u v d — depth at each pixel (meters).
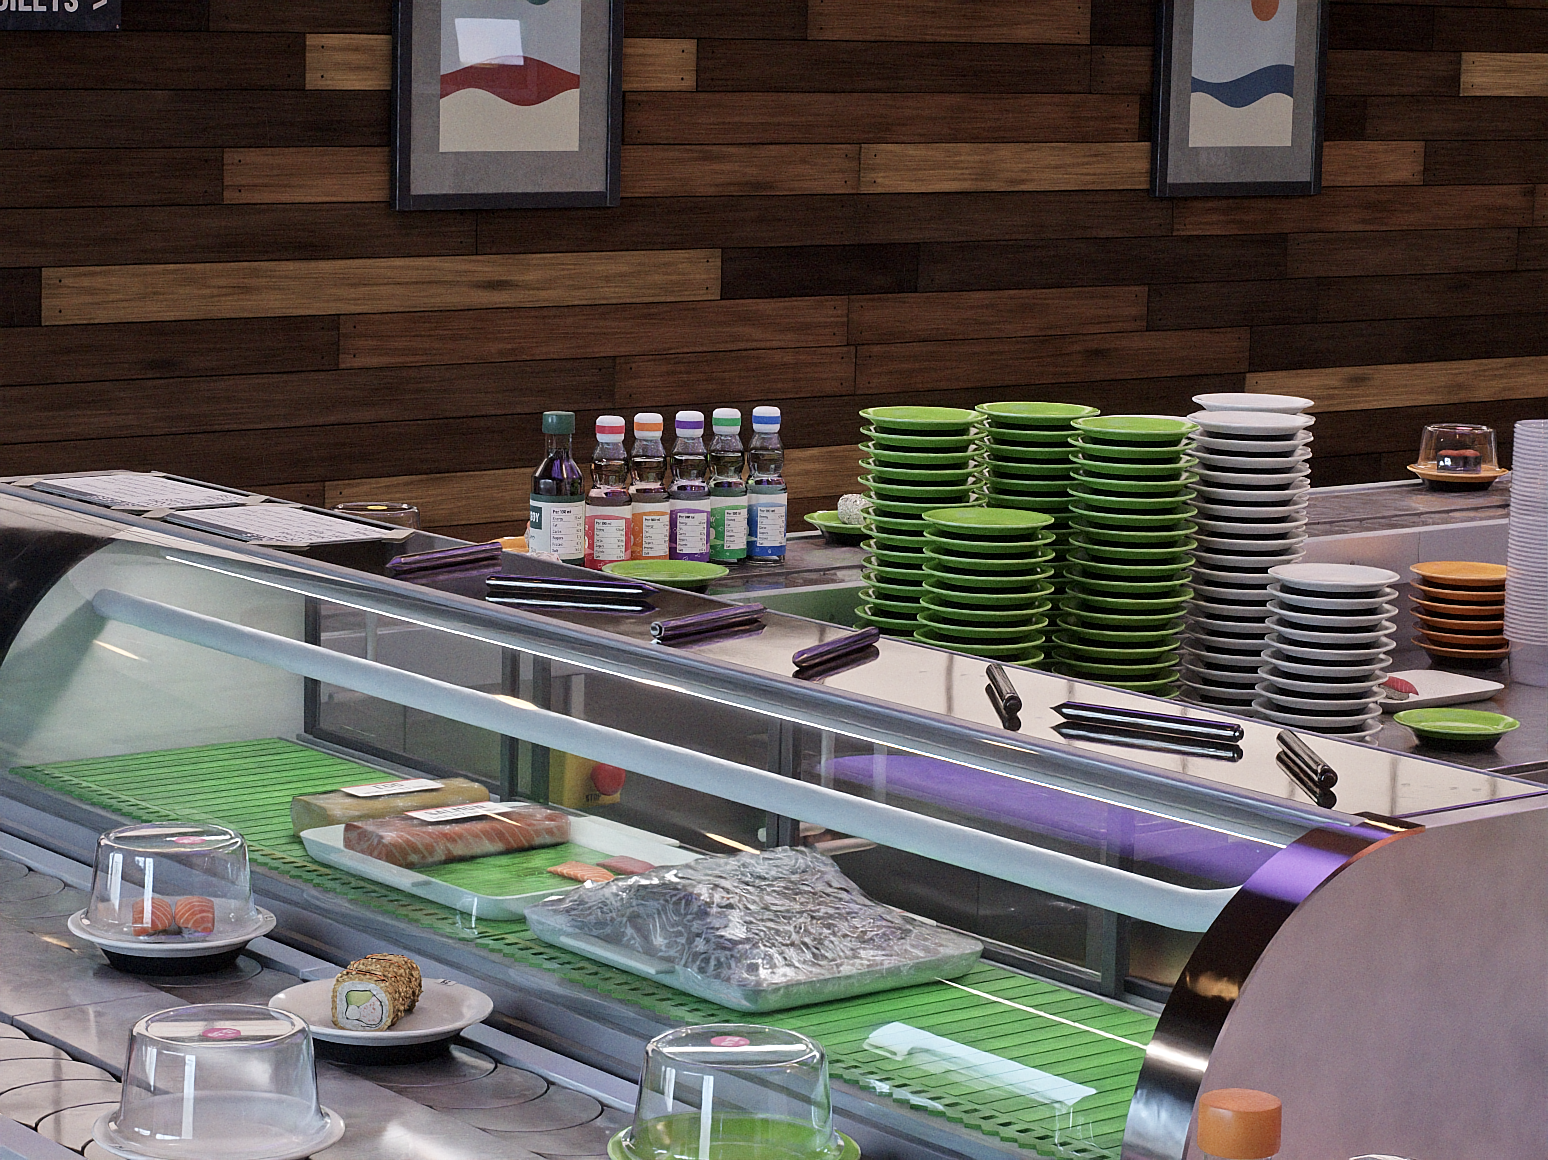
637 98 7.267
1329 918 2.166
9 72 6.457
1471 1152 2.271
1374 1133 2.214
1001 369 7.934
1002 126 7.846
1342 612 4.344
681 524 4.659
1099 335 8.093
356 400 6.974
